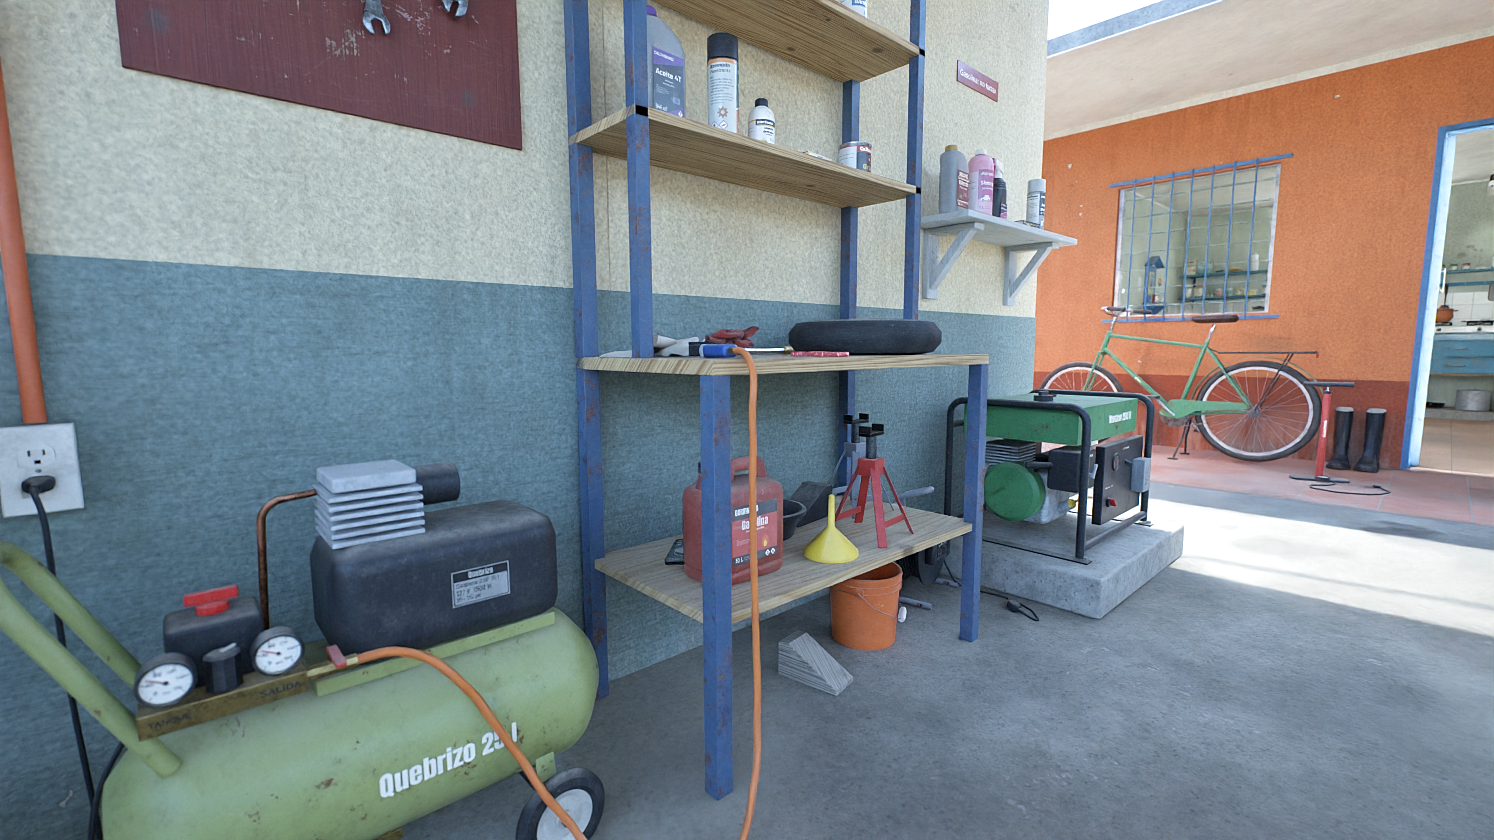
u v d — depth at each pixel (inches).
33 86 32.50
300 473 41.35
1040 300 218.01
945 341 92.90
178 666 26.43
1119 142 196.69
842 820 41.40
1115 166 198.01
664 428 60.48
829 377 76.07
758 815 41.86
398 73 43.13
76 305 34.03
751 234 66.11
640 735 50.52
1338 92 160.07
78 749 32.25
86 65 33.68
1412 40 147.69
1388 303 156.52
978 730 51.04
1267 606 75.03
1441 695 55.91
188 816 27.57
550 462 52.97
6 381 32.59
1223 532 104.68
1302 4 131.91
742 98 63.85
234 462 39.03
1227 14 135.81
